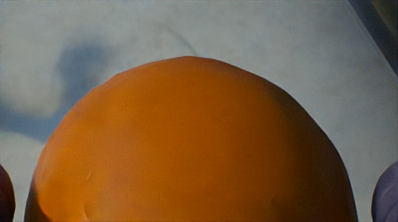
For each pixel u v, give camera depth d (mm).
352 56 357
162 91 168
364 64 356
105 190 159
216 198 157
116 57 353
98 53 353
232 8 358
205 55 355
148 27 356
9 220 171
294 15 359
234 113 165
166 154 160
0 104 348
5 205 170
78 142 168
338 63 356
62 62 352
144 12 356
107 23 355
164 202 156
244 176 159
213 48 355
